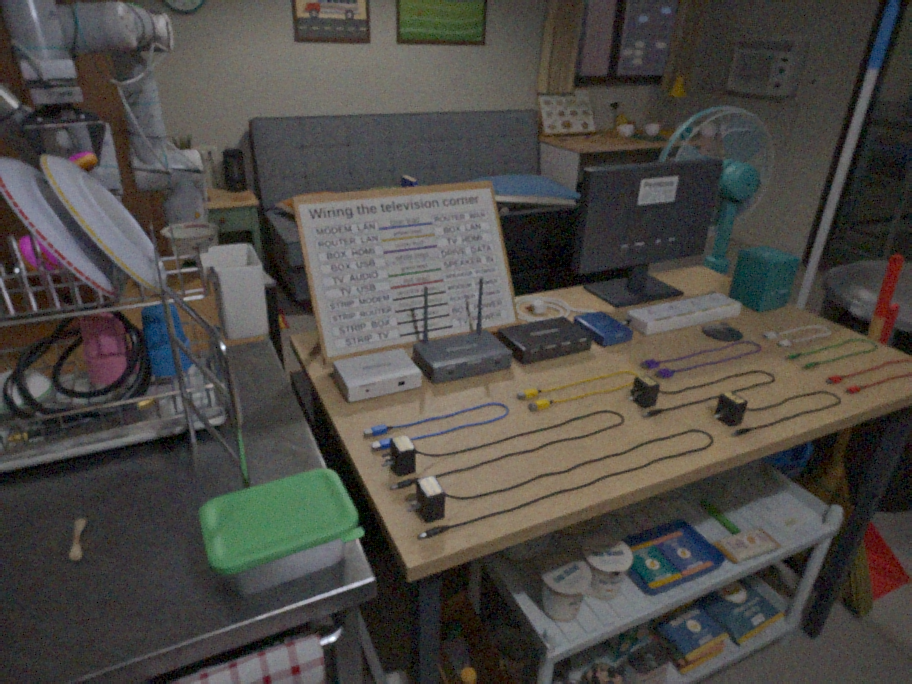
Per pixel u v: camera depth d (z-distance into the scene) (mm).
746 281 1507
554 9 3920
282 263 3421
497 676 1239
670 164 1436
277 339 2196
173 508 846
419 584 834
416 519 840
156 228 3038
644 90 4614
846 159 1555
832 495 1600
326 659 1514
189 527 815
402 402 1099
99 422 989
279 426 1024
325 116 3529
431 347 1209
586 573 1144
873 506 1398
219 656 724
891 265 1298
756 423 1070
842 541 1470
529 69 4143
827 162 3970
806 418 1088
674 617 1466
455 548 795
